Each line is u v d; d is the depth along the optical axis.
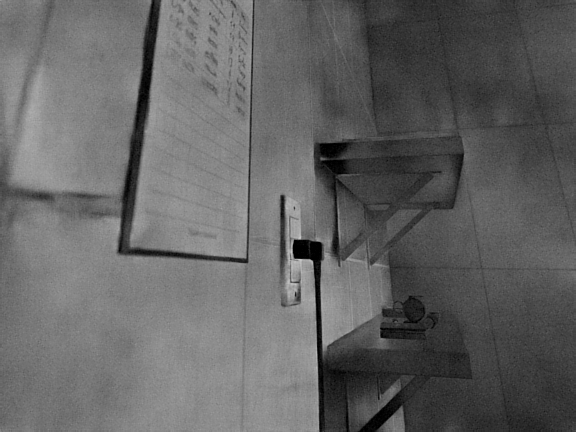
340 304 0.894
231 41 0.508
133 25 0.336
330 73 1.132
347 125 1.292
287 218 0.607
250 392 0.447
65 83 0.262
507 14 2.239
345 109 1.295
